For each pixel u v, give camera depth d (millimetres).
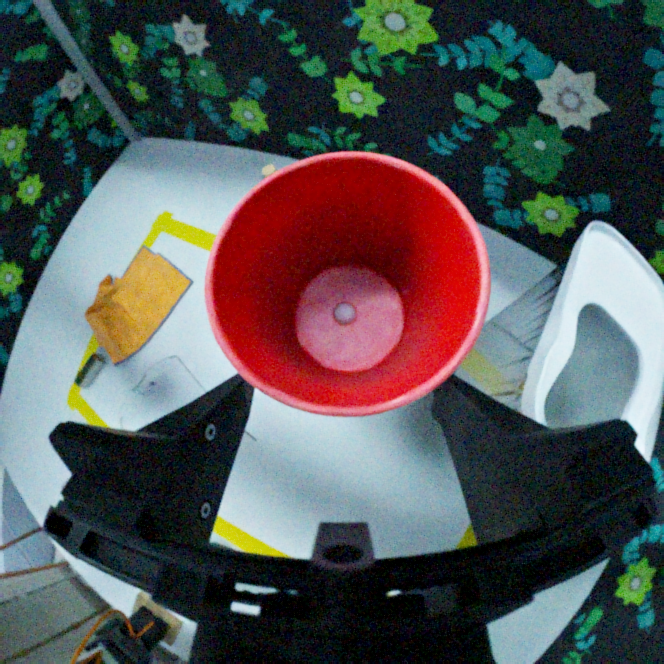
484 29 135
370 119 300
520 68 152
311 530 293
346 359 185
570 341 120
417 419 319
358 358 185
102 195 471
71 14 140
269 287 155
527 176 260
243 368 99
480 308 98
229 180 433
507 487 65
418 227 135
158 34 221
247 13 188
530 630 204
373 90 256
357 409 94
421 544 277
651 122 102
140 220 432
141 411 344
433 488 296
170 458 66
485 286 99
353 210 146
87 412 348
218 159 451
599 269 129
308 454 318
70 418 347
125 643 142
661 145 110
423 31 164
